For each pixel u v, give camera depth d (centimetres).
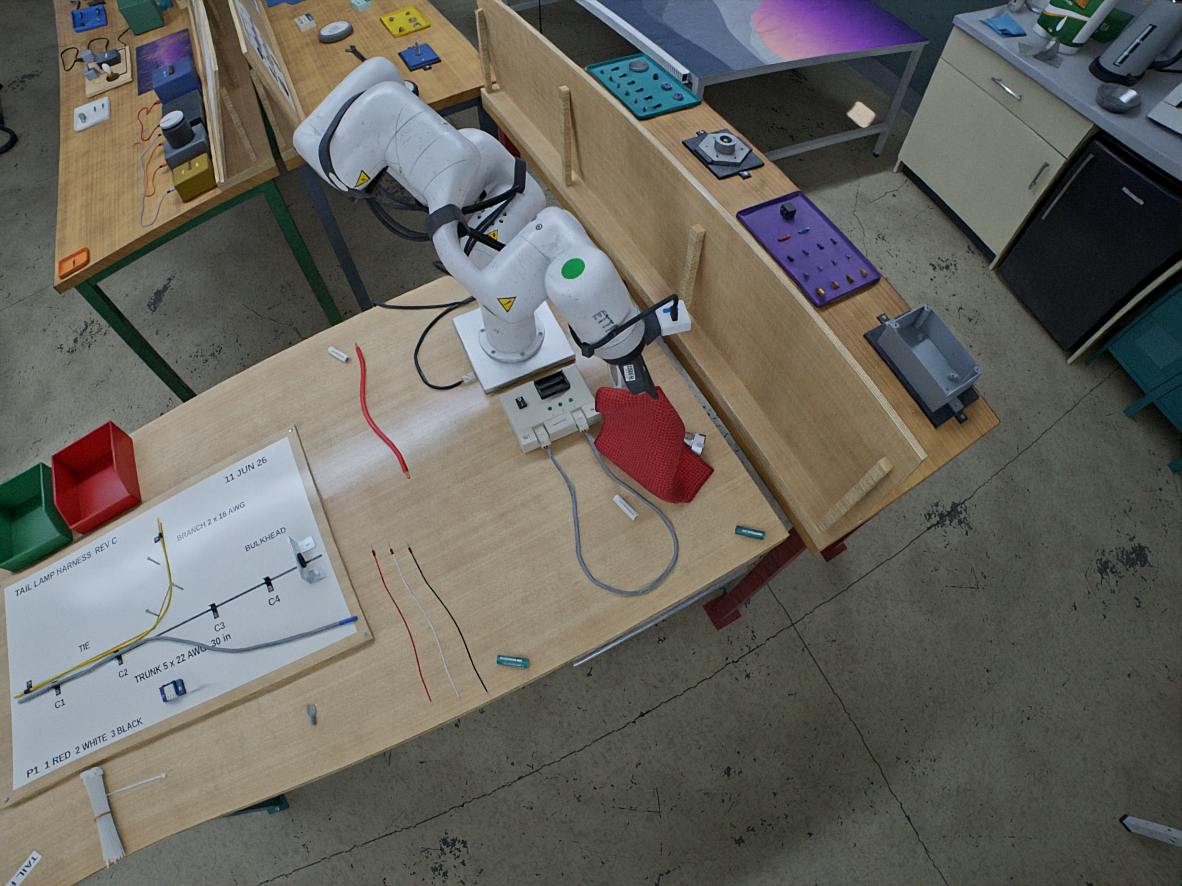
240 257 251.9
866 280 127.1
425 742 169.0
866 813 156.6
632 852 155.0
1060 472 204.0
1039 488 201.3
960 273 246.5
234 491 105.4
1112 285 189.2
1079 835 148.2
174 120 136.3
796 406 96.2
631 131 98.4
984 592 185.2
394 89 62.8
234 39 179.7
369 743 88.4
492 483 107.5
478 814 159.9
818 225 134.0
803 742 167.7
